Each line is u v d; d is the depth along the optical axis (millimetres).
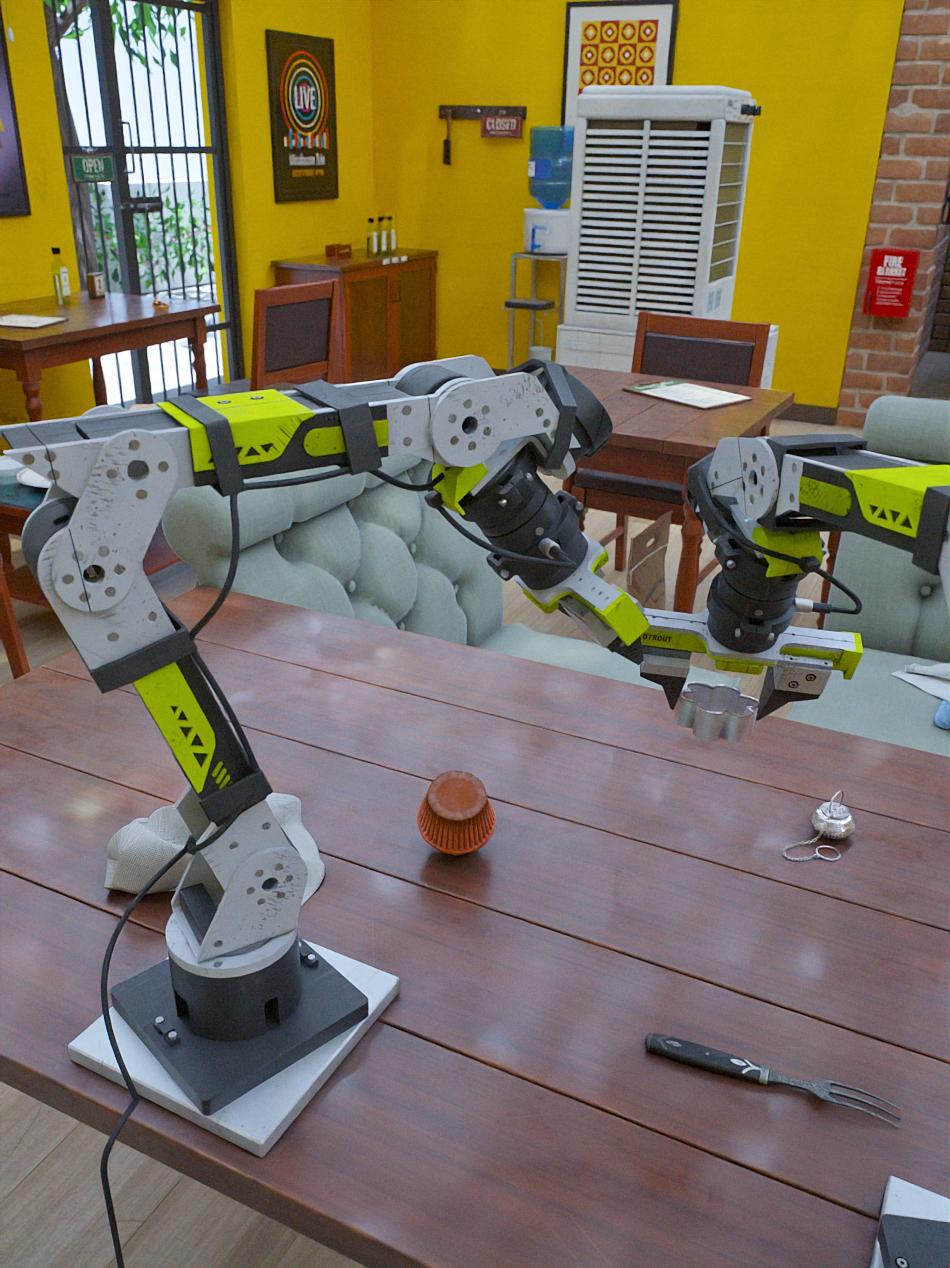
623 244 4328
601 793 1122
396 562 1945
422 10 5900
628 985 868
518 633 2280
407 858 1015
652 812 1093
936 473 610
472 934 920
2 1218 1482
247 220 5459
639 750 1203
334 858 1013
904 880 999
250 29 5191
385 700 1298
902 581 2203
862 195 5290
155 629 631
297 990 795
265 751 1185
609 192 4292
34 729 1219
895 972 888
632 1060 797
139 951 893
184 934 763
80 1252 1440
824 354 5648
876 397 5620
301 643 1438
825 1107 762
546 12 5620
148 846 933
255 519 1625
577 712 1280
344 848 1027
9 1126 1619
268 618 1510
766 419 2727
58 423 610
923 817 1094
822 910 958
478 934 920
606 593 726
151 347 7566
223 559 1613
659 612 847
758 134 5393
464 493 717
